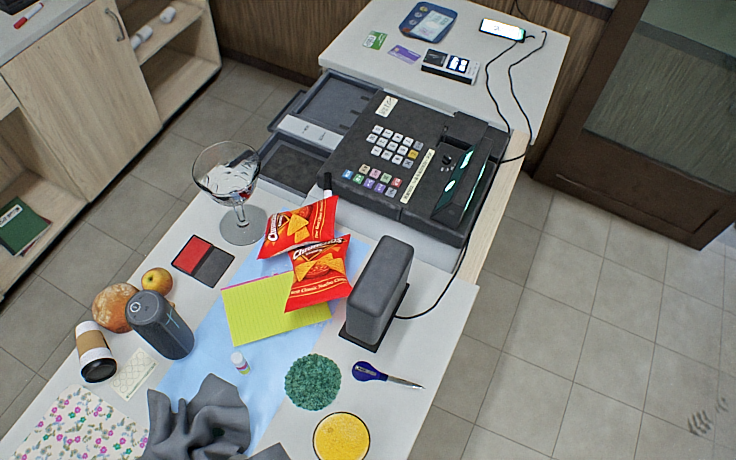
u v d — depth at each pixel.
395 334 0.917
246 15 2.315
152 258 0.973
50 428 0.765
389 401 0.844
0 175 1.883
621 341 1.815
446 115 1.209
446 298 0.966
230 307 0.914
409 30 1.453
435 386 0.864
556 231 2.097
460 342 1.788
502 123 1.256
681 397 1.690
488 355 1.764
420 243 1.058
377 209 1.074
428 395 0.854
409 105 1.221
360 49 1.393
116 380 0.825
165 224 1.998
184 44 2.431
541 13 1.654
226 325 0.904
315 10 2.109
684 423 1.633
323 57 1.363
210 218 1.038
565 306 1.893
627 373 1.740
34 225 1.809
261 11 2.252
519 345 1.792
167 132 2.290
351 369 0.874
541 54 1.443
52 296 1.773
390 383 0.863
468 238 1.040
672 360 1.775
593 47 1.656
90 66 1.654
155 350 0.865
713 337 1.838
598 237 2.092
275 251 0.939
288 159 1.209
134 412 0.797
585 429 1.616
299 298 0.865
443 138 1.154
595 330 1.838
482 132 1.152
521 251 2.029
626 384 1.715
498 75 1.367
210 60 2.440
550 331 1.829
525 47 1.457
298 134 1.216
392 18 1.494
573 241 2.073
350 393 0.848
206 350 0.872
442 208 0.987
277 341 0.893
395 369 0.878
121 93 1.857
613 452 1.571
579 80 1.786
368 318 0.780
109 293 0.857
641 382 1.721
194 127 2.317
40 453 0.741
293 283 0.887
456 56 1.355
